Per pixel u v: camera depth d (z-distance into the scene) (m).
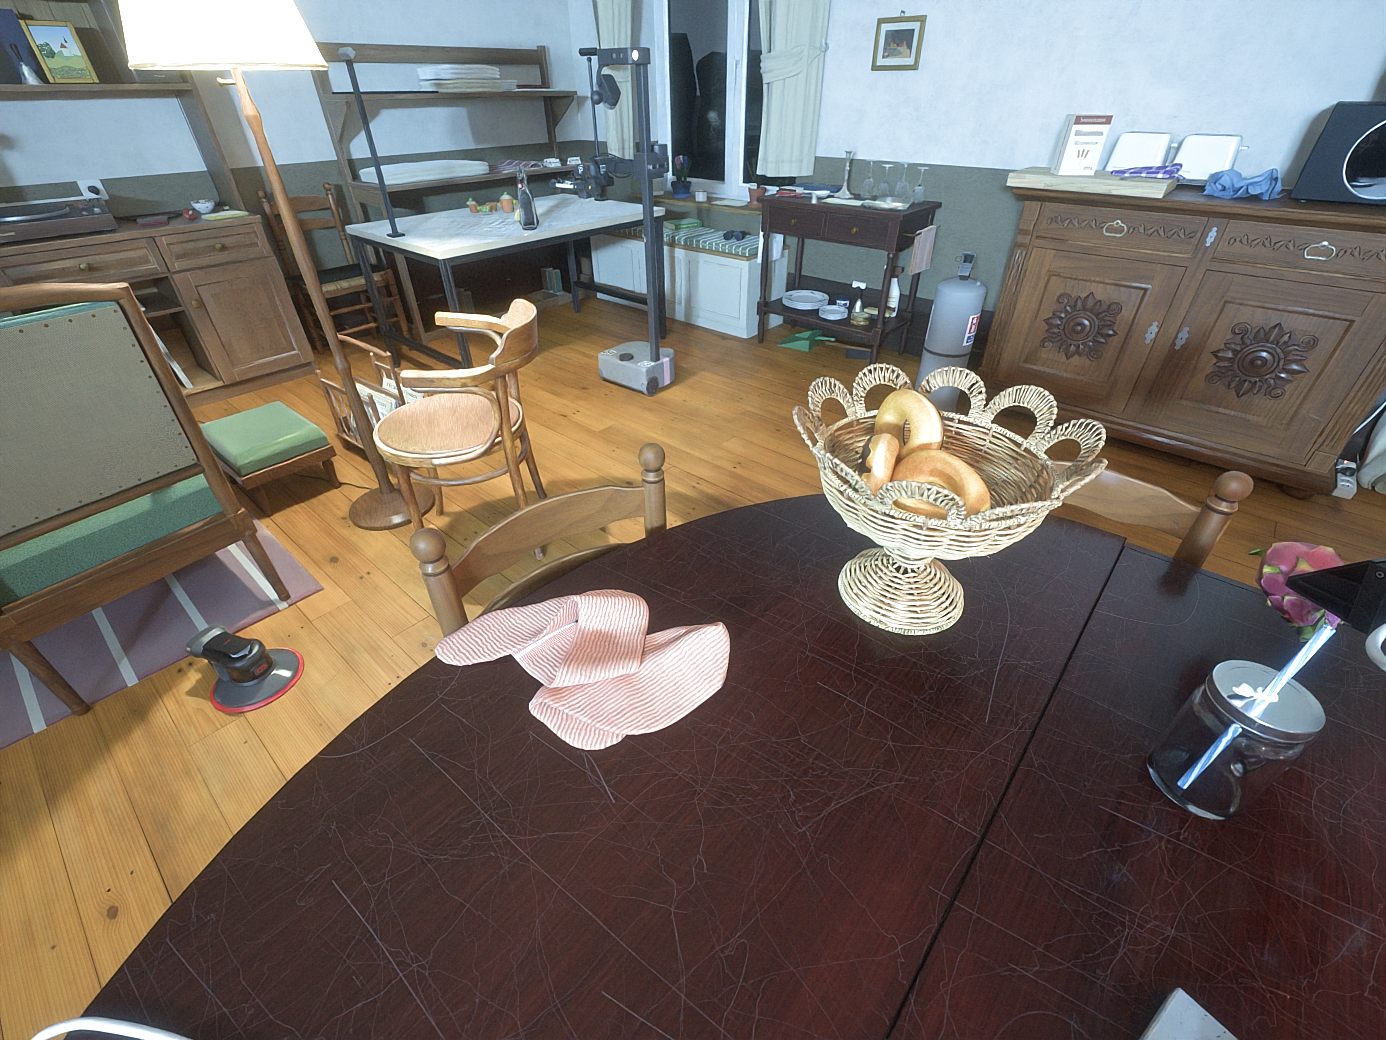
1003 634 0.733
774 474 2.483
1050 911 0.489
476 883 0.508
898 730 0.625
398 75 3.480
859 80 3.103
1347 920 0.482
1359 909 0.488
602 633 0.730
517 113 4.071
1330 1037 0.423
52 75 2.447
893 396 0.726
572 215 3.212
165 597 1.898
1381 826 0.542
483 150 3.996
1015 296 2.625
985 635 0.732
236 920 0.487
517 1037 0.426
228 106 2.995
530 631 0.728
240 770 1.425
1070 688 0.667
